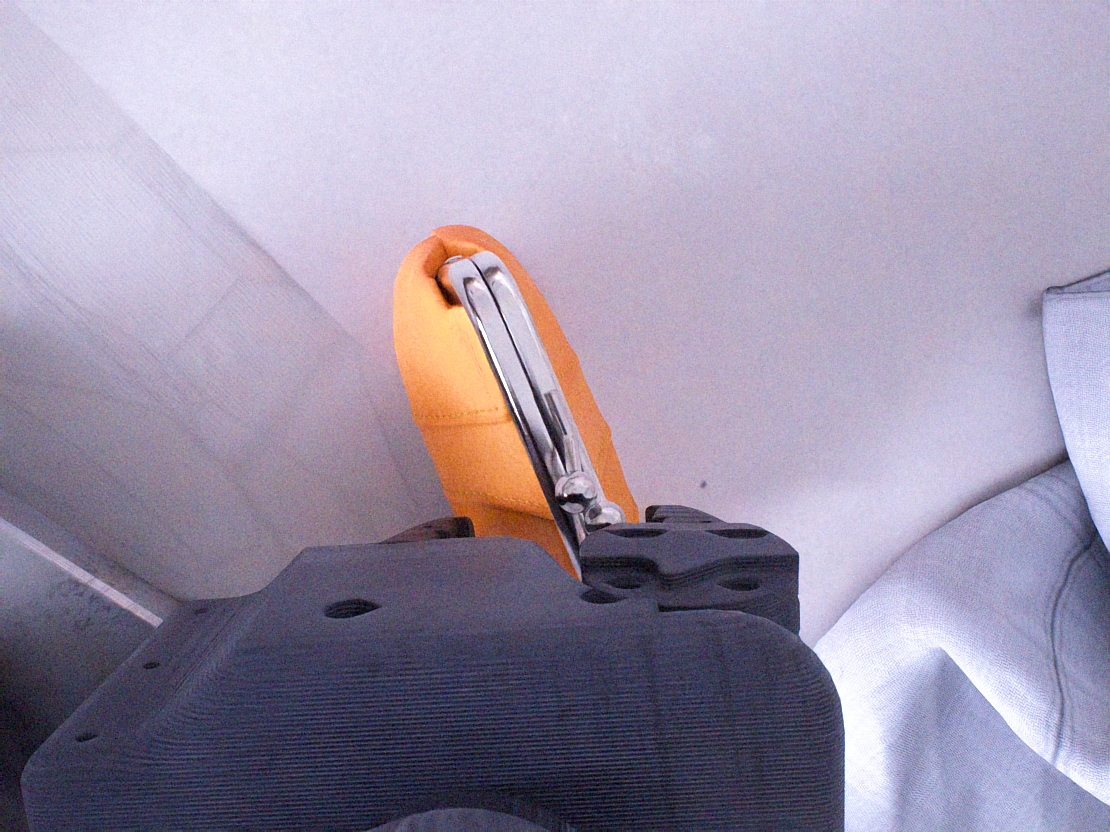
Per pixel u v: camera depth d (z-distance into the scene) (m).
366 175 0.205
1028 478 0.242
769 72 0.219
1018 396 0.239
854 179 0.225
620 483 0.180
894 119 0.226
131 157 0.197
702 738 0.071
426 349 0.166
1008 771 0.243
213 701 0.071
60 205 0.196
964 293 0.234
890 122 0.226
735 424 0.226
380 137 0.205
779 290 0.225
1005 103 0.231
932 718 0.231
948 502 0.238
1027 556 0.227
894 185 0.227
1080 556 0.235
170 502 0.206
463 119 0.208
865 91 0.224
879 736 0.221
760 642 0.071
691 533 0.092
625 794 0.072
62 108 0.194
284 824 0.073
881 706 0.219
